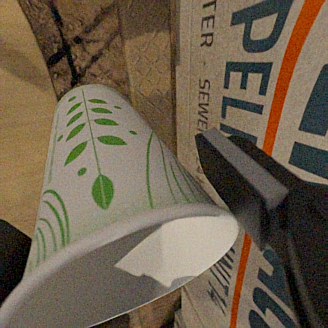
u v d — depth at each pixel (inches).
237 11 12.39
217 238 3.75
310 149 10.51
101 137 3.23
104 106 4.13
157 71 24.11
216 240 3.78
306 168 10.93
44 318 3.08
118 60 36.26
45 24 30.79
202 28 15.18
